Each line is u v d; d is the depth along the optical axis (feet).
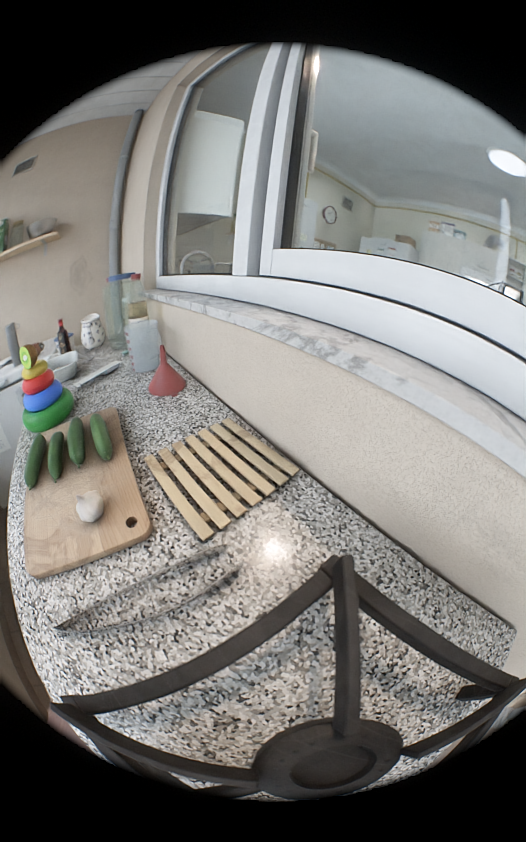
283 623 0.418
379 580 0.752
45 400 1.160
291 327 0.942
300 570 0.795
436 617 0.573
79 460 0.943
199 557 0.767
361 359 0.712
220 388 1.749
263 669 0.467
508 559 0.487
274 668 0.473
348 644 0.314
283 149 0.747
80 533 0.698
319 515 1.014
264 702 0.357
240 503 0.990
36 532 0.607
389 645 0.517
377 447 0.884
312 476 1.263
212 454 1.217
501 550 0.516
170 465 1.118
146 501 0.965
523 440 0.420
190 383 1.911
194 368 2.029
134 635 0.478
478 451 0.565
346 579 0.441
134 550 0.759
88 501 0.728
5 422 2.283
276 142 0.732
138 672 0.360
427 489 0.752
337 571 0.495
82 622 0.433
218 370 1.680
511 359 0.507
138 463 1.145
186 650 0.486
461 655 0.261
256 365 1.308
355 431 0.945
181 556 0.786
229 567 0.781
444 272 0.650
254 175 0.937
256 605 0.667
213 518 0.912
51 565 0.528
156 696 0.203
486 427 0.462
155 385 1.705
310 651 0.529
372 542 0.901
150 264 2.583
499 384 0.571
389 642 0.528
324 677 0.441
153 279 2.748
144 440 1.297
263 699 0.368
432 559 0.790
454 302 0.635
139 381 1.891
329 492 1.129
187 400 1.693
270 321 1.007
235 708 0.326
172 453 1.241
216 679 0.415
